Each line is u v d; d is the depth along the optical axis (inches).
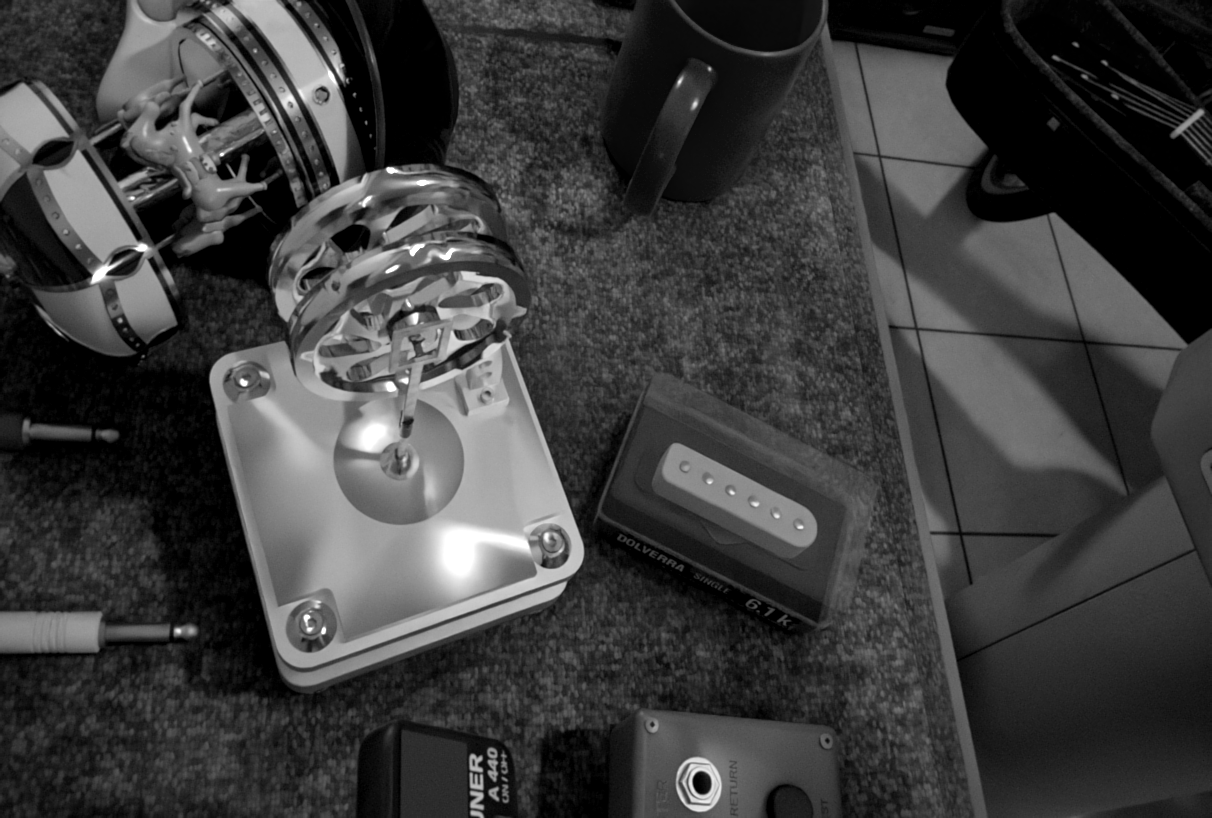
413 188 10.88
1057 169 40.65
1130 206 39.43
